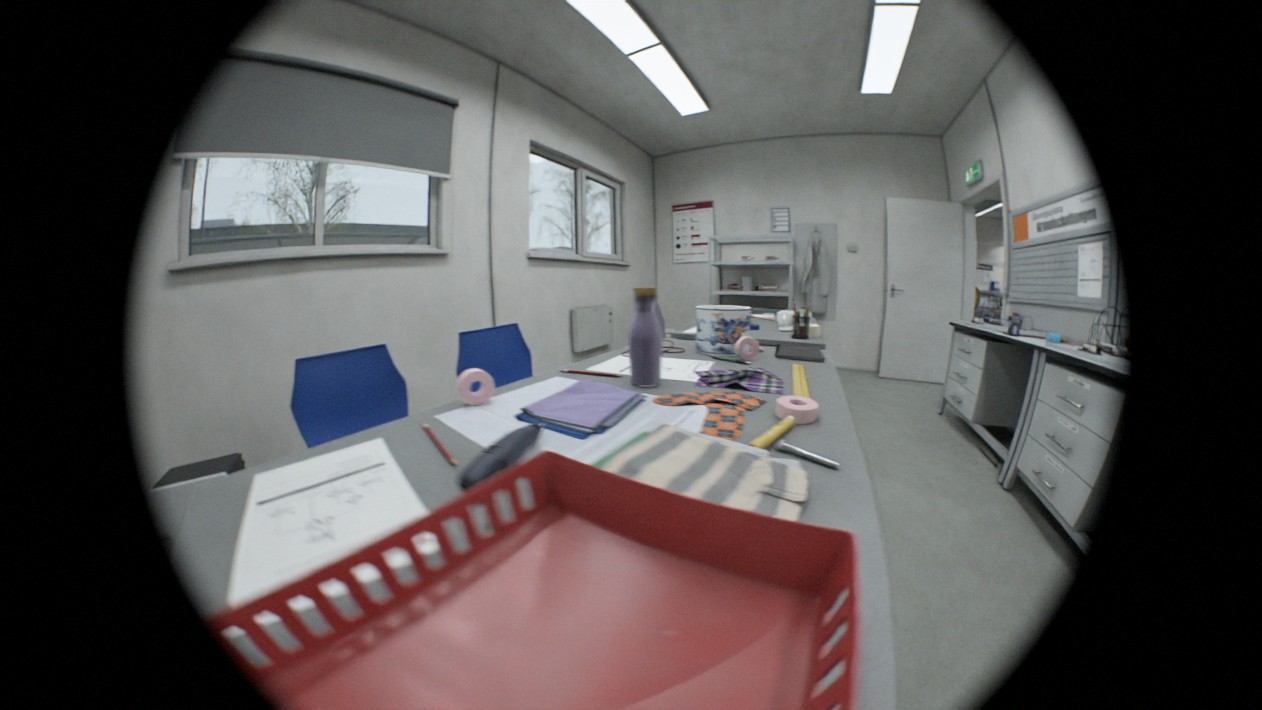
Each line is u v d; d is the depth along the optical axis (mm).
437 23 1229
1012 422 1139
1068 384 529
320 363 749
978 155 1504
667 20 1489
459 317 2013
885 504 1057
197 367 648
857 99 2033
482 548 207
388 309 1568
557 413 499
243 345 860
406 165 1477
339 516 217
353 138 1150
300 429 668
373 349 887
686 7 1346
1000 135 1113
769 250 3614
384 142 1315
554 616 158
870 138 2599
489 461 303
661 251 4402
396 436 408
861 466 305
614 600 173
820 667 96
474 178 1936
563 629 149
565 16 1421
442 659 114
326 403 758
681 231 4169
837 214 3068
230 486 196
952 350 1695
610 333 3482
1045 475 579
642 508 222
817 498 265
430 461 348
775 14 1281
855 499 251
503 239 2254
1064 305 771
